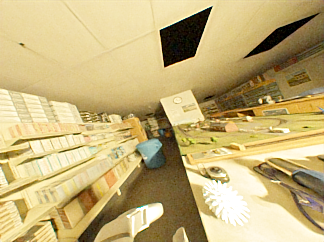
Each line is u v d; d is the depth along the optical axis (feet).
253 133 1.776
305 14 3.382
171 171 4.497
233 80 9.476
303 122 1.678
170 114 9.405
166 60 3.925
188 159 1.378
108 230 0.257
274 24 3.477
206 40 3.406
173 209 2.512
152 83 5.647
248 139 1.546
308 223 0.417
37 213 1.969
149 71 4.386
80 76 3.582
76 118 4.556
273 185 0.637
